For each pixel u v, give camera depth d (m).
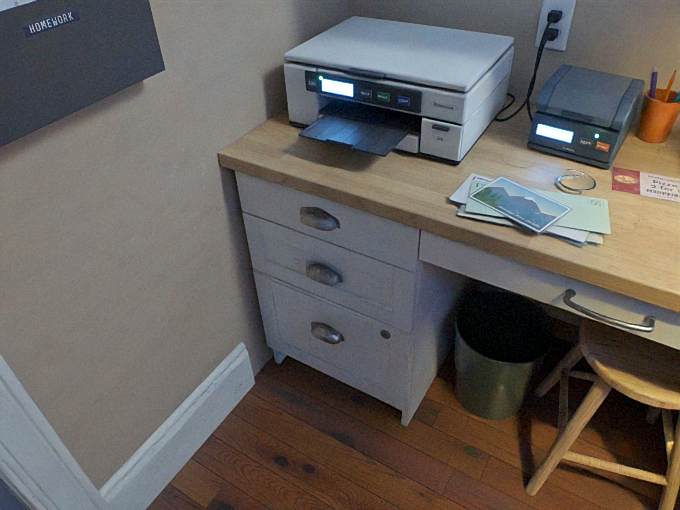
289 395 1.551
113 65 0.787
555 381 1.421
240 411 1.513
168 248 1.109
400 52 1.098
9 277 0.817
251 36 1.122
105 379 1.067
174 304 1.181
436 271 1.196
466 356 1.348
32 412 0.908
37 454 0.952
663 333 0.837
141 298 1.086
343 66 1.064
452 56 1.069
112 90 0.800
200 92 1.047
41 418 0.929
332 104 1.179
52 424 0.982
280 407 1.519
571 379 1.556
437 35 1.176
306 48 1.140
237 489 1.334
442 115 1.011
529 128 1.179
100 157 0.894
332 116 1.131
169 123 1.003
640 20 1.073
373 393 1.401
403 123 1.092
